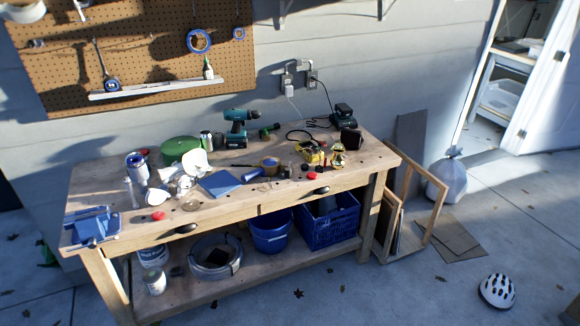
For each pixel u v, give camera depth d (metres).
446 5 2.146
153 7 1.473
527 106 3.258
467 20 2.280
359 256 2.283
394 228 2.083
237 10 1.593
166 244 1.987
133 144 1.793
